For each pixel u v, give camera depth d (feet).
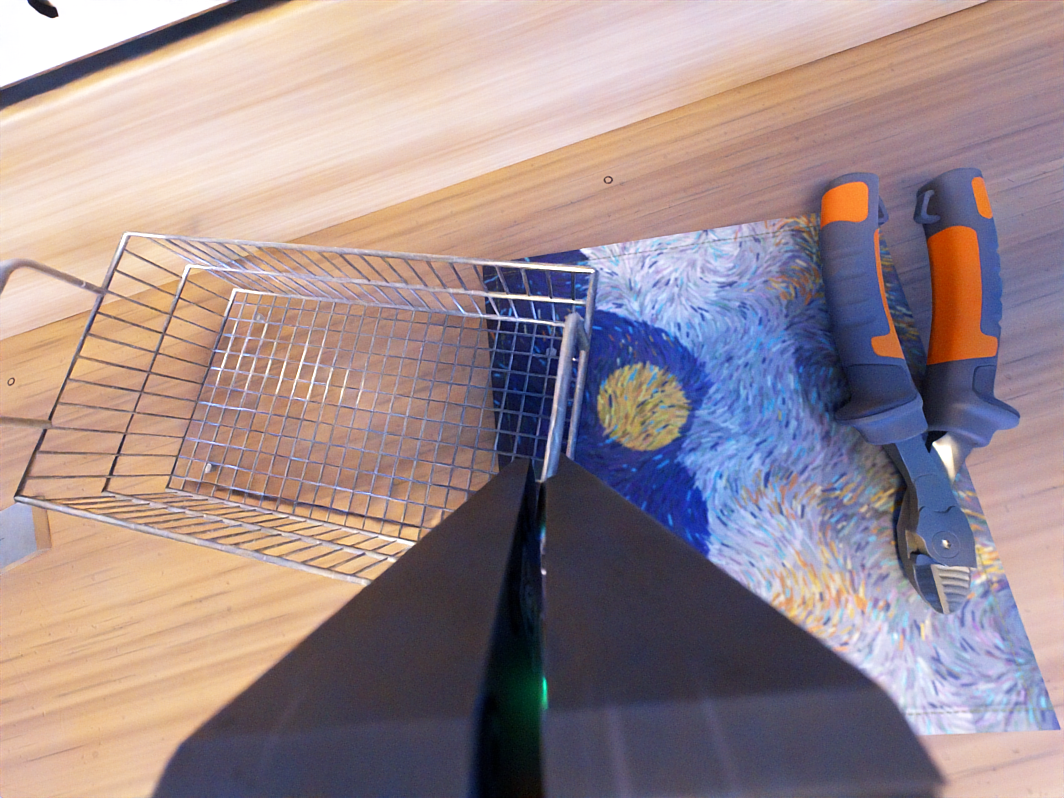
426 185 0.731
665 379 0.611
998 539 0.523
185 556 0.652
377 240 0.747
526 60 0.565
